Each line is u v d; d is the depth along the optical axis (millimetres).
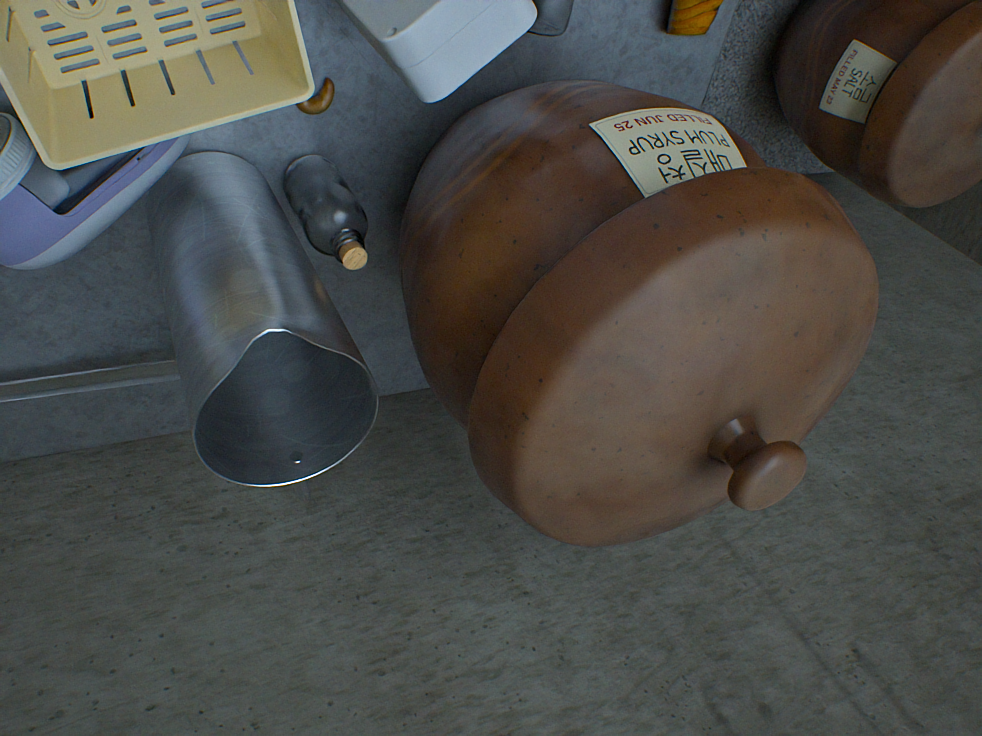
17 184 402
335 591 595
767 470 381
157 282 535
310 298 390
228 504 642
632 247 357
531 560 646
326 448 416
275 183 526
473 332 422
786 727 567
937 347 1003
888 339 1000
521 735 532
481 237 414
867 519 744
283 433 427
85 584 568
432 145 557
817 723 573
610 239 361
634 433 385
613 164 400
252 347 476
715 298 360
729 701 576
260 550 613
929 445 845
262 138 502
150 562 590
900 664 624
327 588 596
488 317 413
